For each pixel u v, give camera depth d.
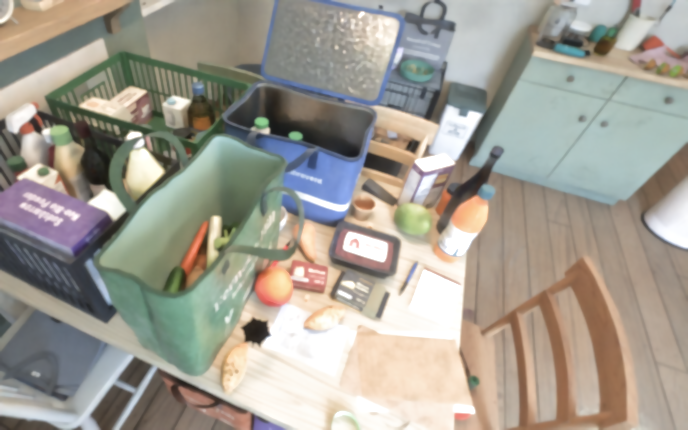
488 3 2.257
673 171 2.763
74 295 0.856
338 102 1.139
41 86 1.165
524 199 2.436
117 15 1.307
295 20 1.114
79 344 1.112
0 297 1.187
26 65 1.117
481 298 1.894
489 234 2.201
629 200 2.501
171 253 0.900
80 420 1.019
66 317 0.900
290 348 0.884
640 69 1.901
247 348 0.850
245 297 0.901
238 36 3.033
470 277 1.979
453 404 0.821
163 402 1.466
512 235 2.208
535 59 2.022
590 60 1.937
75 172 1.027
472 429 1.064
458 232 1.001
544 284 1.980
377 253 1.036
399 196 1.214
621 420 0.714
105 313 0.874
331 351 0.886
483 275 1.994
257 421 1.215
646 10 2.013
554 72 2.029
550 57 1.971
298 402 0.804
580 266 0.976
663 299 1.966
